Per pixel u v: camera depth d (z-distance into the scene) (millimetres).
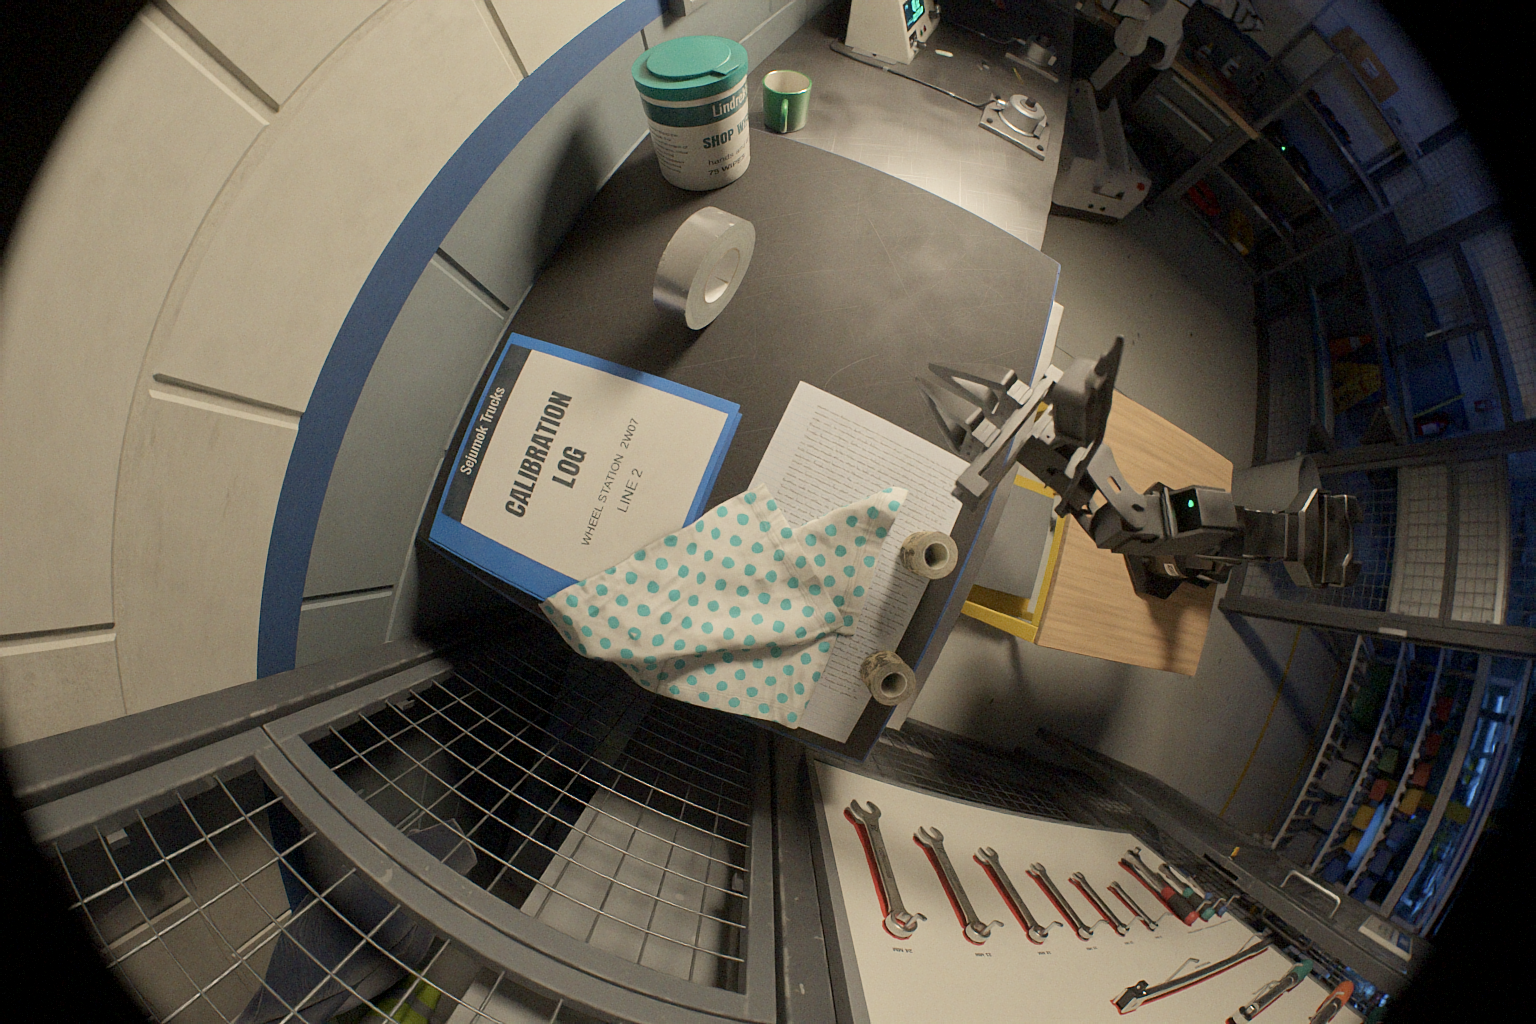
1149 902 417
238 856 170
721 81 322
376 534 416
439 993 597
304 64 81
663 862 538
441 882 228
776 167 506
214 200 88
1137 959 267
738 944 419
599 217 502
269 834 238
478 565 437
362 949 298
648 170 506
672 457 447
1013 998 235
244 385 186
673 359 495
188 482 152
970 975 276
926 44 629
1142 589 606
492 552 437
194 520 164
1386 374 510
